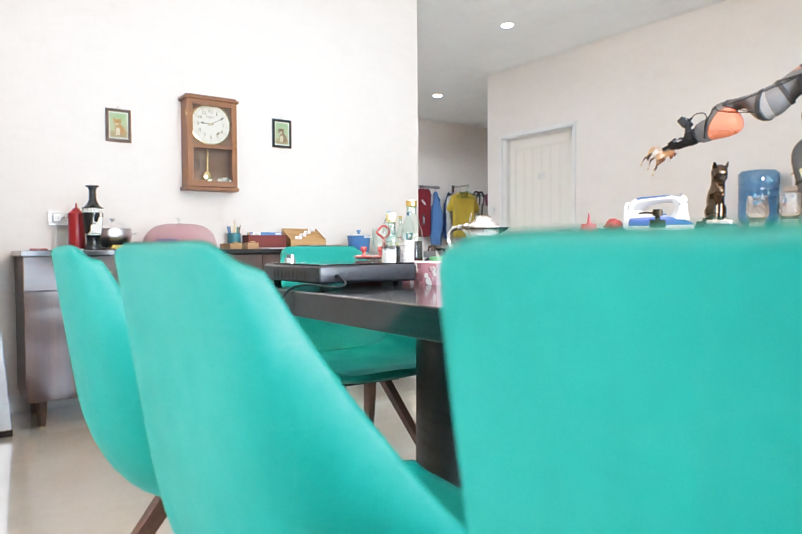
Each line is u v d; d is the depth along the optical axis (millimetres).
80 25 3482
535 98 6500
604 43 5813
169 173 3772
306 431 530
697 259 200
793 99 2704
